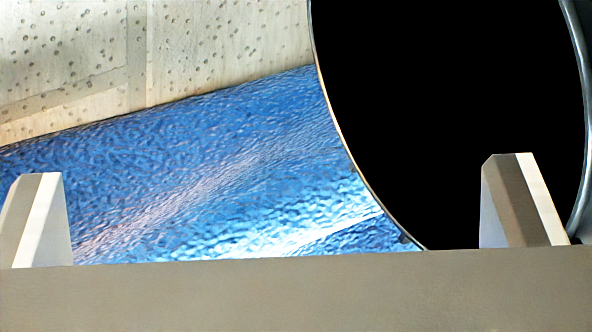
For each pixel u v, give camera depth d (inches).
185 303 8.30
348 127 14.87
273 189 26.54
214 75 30.40
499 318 8.08
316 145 27.66
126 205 28.22
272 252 26.46
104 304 8.32
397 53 15.10
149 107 29.96
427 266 8.52
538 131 18.30
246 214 26.10
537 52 18.50
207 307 8.26
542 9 18.57
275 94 29.89
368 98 14.98
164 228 25.71
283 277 8.48
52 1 26.98
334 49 14.77
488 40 18.23
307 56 31.60
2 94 27.62
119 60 28.73
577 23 11.52
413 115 15.14
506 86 18.29
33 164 28.16
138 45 28.87
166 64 29.48
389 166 14.89
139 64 29.18
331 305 8.24
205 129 29.30
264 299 8.30
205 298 8.33
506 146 18.08
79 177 28.37
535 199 10.26
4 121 28.13
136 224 26.59
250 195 26.40
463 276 8.43
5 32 26.80
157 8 28.48
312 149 27.52
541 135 18.29
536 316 8.09
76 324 8.17
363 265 8.55
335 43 14.76
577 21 11.52
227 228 25.89
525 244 9.64
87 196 28.28
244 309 8.23
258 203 26.30
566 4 11.50
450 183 14.93
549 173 18.15
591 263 8.49
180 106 29.59
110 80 29.01
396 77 15.11
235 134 29.29
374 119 14.98
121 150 28.78
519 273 8.43
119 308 8.28
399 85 15.12
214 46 29.91
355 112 14.91
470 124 15.34
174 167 28.81
